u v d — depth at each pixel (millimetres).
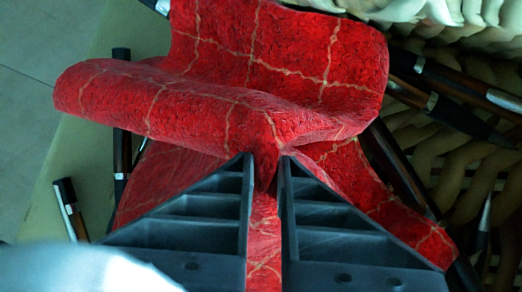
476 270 295
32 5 1175
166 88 233
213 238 168
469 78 289
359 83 251
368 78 250
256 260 254
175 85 234
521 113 285
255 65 269
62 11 1174
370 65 251
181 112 224
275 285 259
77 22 1174
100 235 439
